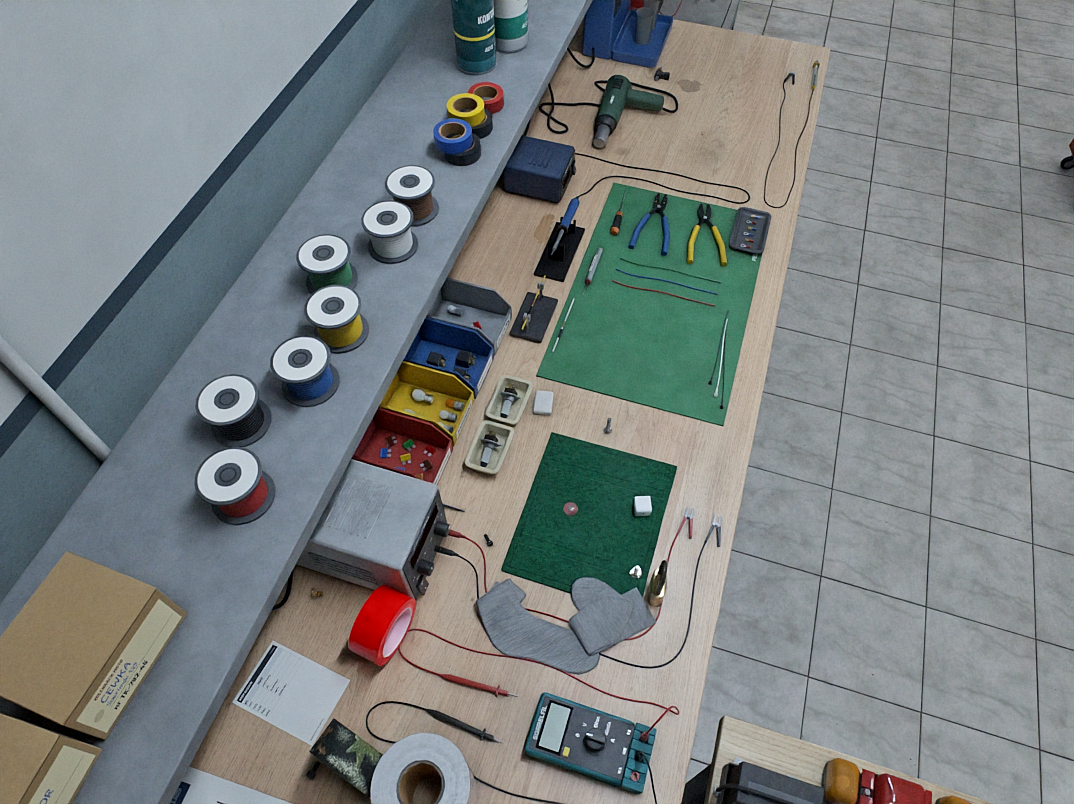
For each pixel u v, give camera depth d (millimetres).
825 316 2778
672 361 1543
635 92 1949
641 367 1534
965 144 3317
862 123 3391
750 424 1466
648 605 1269
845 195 3133
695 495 1382
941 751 1979
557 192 1757
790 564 2255
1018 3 3940
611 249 1713
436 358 1513
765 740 1175
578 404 1487
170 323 920
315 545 1161
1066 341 2724
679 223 1760
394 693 1189
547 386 1510
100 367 829
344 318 895
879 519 2338
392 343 939
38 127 680
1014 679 2080
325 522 1167
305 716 1169
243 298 977
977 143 3322
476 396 1492
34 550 806
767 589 2213
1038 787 1934
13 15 631
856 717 2023
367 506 1184
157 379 924
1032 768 1959
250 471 784
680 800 1111
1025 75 3598
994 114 3434
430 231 1045
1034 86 3551
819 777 1147
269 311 965
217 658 729
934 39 3754
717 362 1542
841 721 2017
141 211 826
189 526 804
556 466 1407
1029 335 2738
